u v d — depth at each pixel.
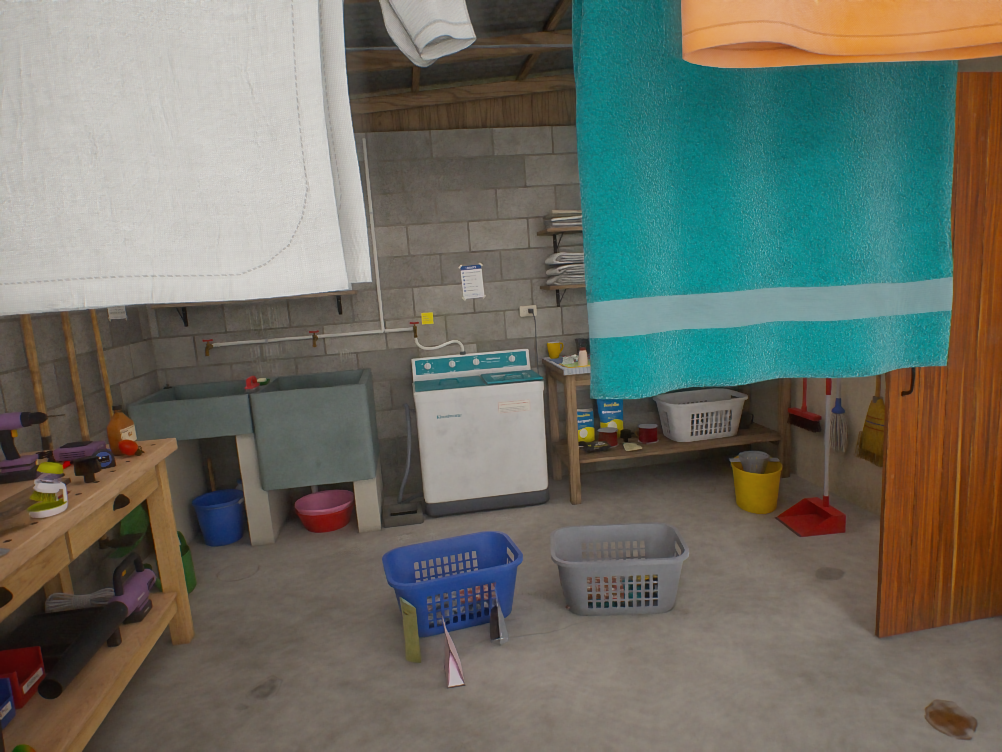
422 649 2.497
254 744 2.027
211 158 0.350
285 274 0.360
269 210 0.358
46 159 0.320
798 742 1.877
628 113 0.666
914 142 0.748
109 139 0.323
